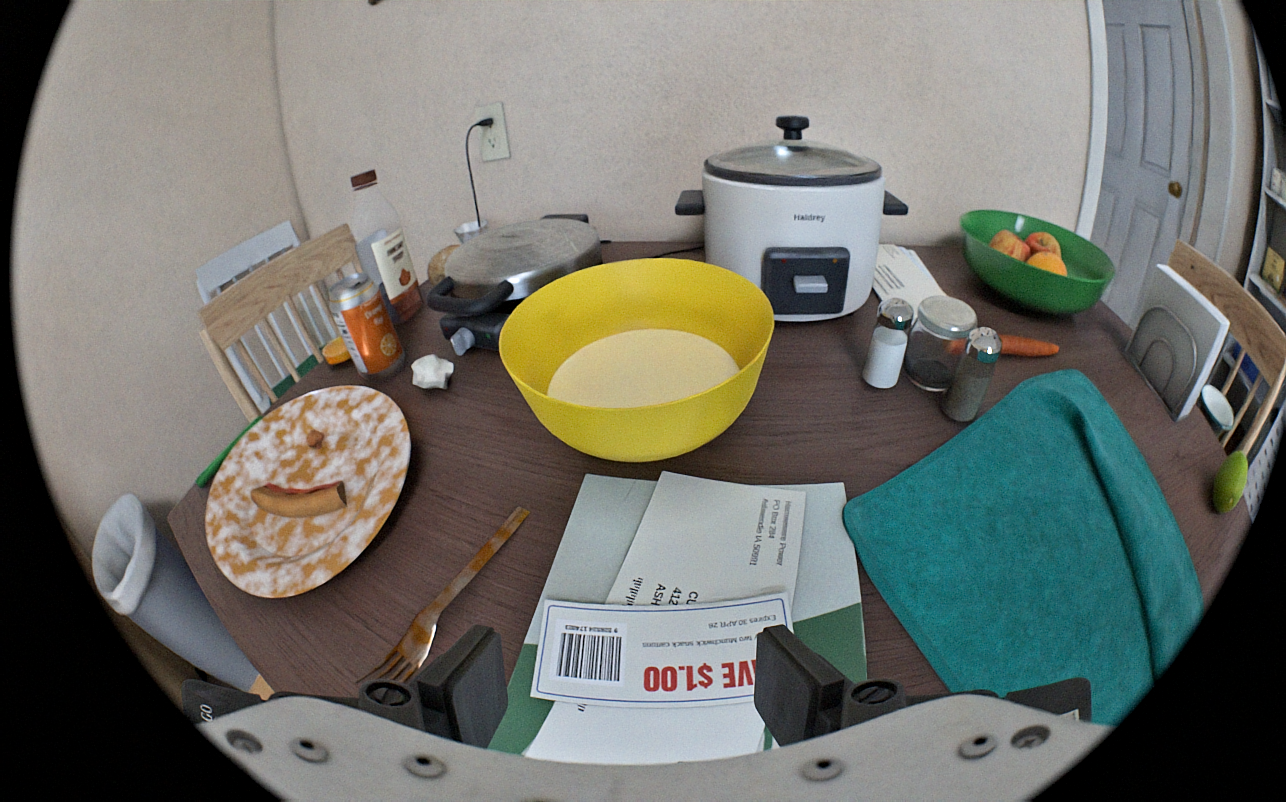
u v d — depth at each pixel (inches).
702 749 3.61
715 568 7.72
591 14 23.81
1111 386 9.01
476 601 7.08
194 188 22.24
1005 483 7.83
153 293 17.20
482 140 29.38
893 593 6.26
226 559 4.80
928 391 12.35
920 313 12.17
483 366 16.51
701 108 25.37
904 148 23.20
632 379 13.44
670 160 27.40
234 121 26.26
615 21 23.78
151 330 16.62
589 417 8.64
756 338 12.66
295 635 4.32
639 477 10.96
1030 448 8.51
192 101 19.39
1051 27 15.33
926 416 11.31
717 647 5.82
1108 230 38.94
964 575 5.92
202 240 24.09
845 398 12.92
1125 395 8.19
